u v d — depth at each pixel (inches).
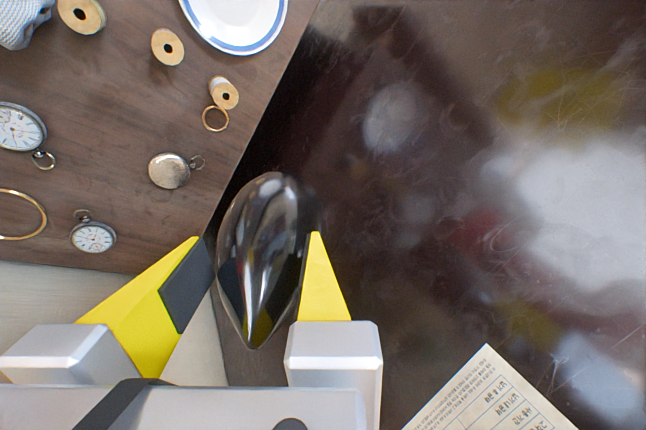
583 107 6.11
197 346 15.75
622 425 4.71
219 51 12.23
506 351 6.12
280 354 11.94
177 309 3.80
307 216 5.29
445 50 9.22
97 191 13.41
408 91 10.01
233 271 4.37
